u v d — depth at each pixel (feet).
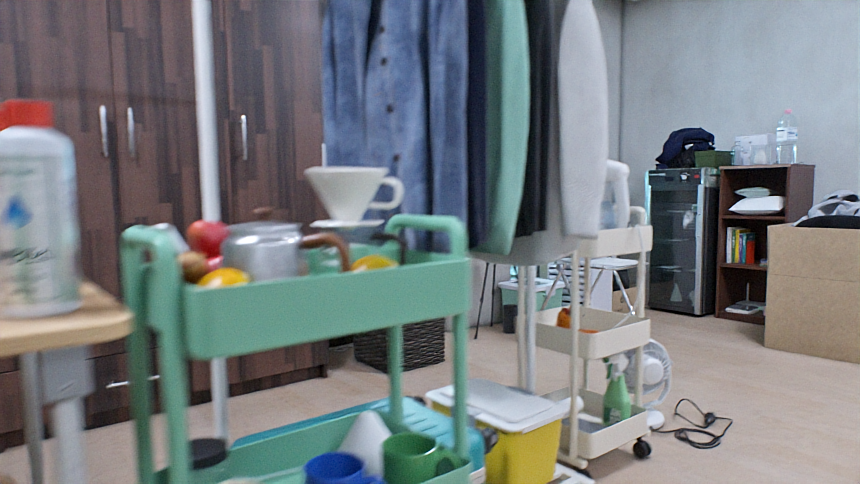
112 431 6.809
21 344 1.669
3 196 1.823
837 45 11.788
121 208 6.772
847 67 11.680
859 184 11.658
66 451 1.868
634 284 15.787
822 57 12.007
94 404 6.737
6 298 1.860
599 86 4.312
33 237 1.849
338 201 2.741
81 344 1.765
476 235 3.815
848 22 11.615
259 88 7.678
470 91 3.782
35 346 1.690
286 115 7.933
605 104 4.360
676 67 14.471
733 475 5.588
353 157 4.568
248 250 2.320
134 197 6.848
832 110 11.933
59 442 1.864
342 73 4.502
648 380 6.495
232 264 2.337
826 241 9.165
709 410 7.212
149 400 2.486
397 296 2.390
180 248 2.486
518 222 4.295
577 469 5.390
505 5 3.833
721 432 6.565
